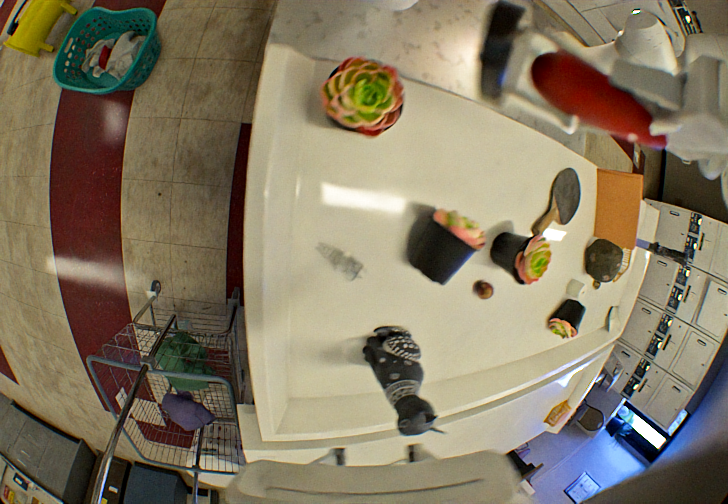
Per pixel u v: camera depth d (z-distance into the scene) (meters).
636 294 0.929
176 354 0.786
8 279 0.695
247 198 0.332
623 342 2.450
